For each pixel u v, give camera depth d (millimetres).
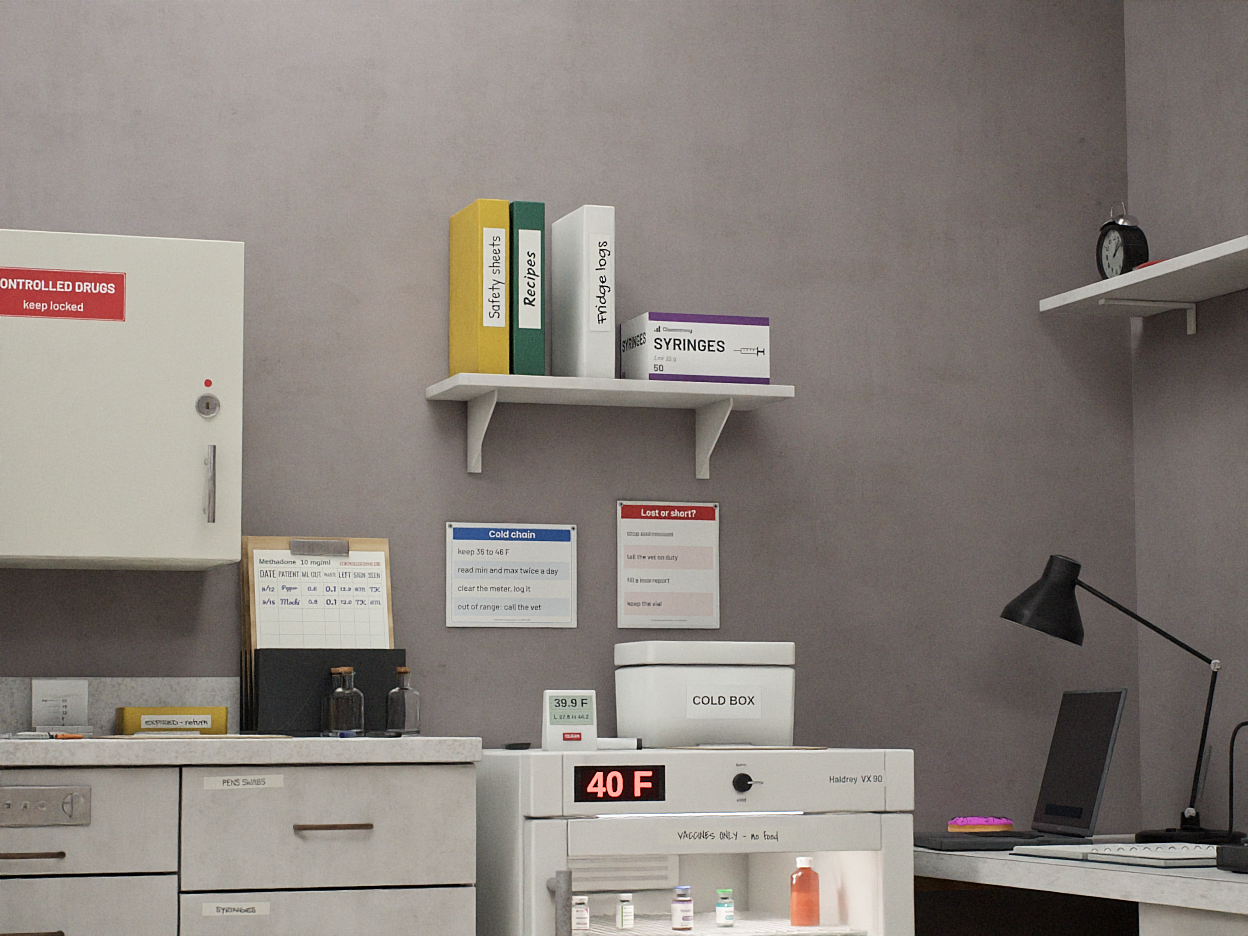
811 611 4510
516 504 4362
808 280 4565
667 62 4519
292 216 4287
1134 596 4710
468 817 3731
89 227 4181
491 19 4426
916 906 4522
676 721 4152
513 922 3755
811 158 4588
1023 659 4629
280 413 4251
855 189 4610
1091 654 4672
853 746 4512
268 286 4264
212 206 4247
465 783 3734
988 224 4686
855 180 4611
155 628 4156
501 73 4423
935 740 4561
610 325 4249
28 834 3538
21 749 3524
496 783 3852
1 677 4058
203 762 3599
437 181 4370
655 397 4312
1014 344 4680
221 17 4280
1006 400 4665
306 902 3648
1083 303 4550
